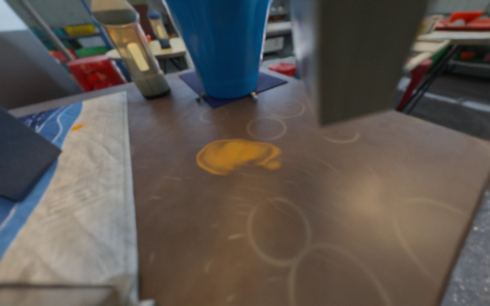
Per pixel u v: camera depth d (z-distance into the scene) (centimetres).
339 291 10.6
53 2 294.4
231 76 29.8
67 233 14.7
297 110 29.5
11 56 116.4
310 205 15.3
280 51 400.9
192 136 25.4
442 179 16.5
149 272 12.1
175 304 10.7
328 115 8.0
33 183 19.2
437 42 64.2
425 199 15.0
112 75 113.8
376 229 13.3
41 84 132.4
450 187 15.8
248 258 12.4
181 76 50.3
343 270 11.4
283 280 11.2
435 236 12.7
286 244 12.9
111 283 11.5
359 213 14.4
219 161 20.6
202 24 22.9
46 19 300.9
